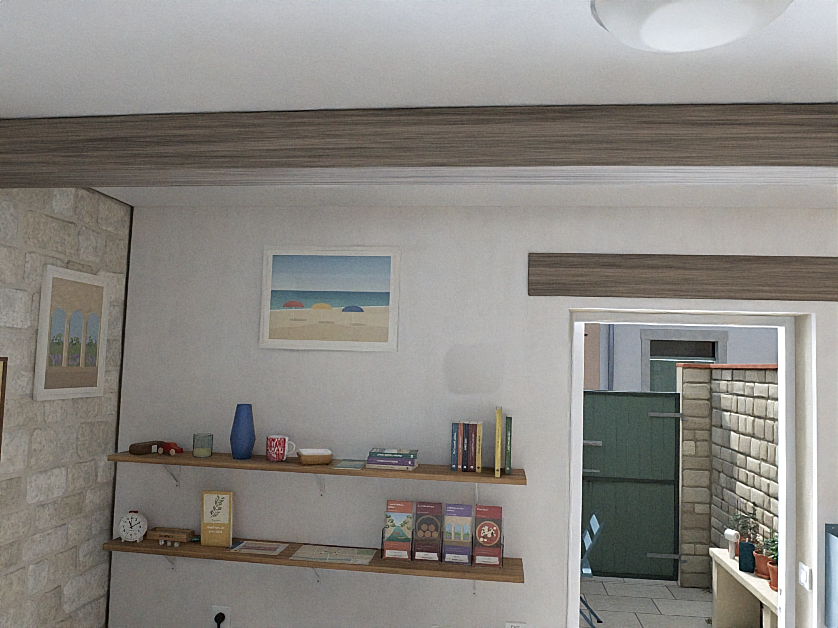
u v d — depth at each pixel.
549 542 2.418
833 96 1.426
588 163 1.516
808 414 2.397
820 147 1.449
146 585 2.602
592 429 5.768
